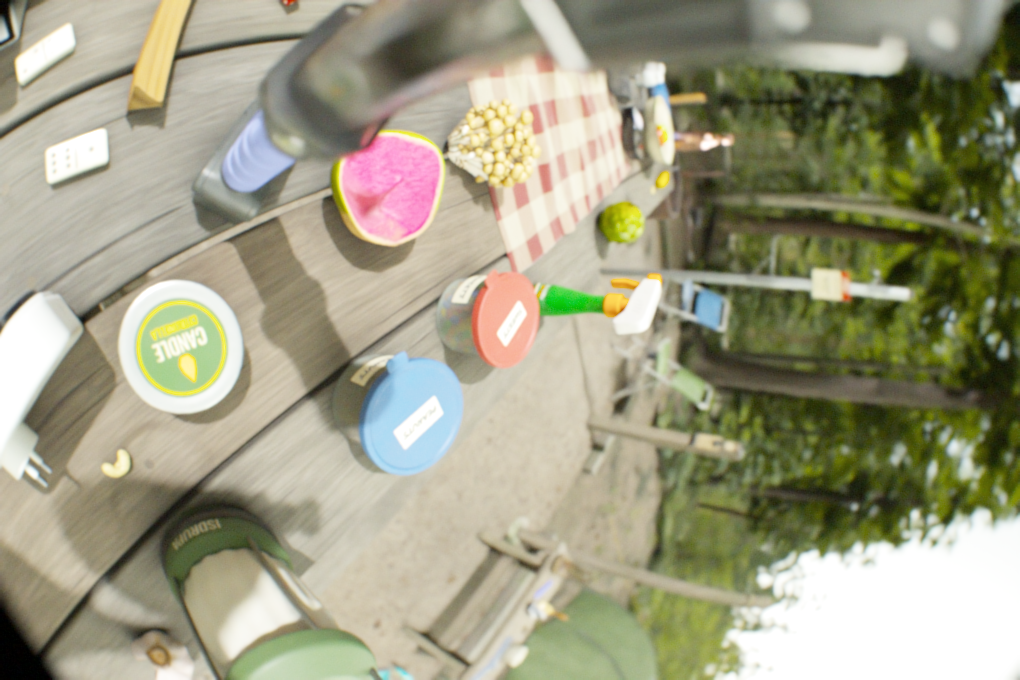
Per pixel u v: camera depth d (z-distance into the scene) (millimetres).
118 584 80
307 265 251
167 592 117
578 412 2632
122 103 97
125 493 115
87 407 102
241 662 68
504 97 429
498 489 1825
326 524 266
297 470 247
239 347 173
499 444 1799
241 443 206
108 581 74
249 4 145
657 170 1142
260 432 230
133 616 77
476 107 336
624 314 439
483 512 1722
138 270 137
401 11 51
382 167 246
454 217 387
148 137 123
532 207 515
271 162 123
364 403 243
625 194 864
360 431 240
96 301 111
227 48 155
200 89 144
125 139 108
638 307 437
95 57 61
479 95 388
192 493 168
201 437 178
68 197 81
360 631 1000
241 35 153
